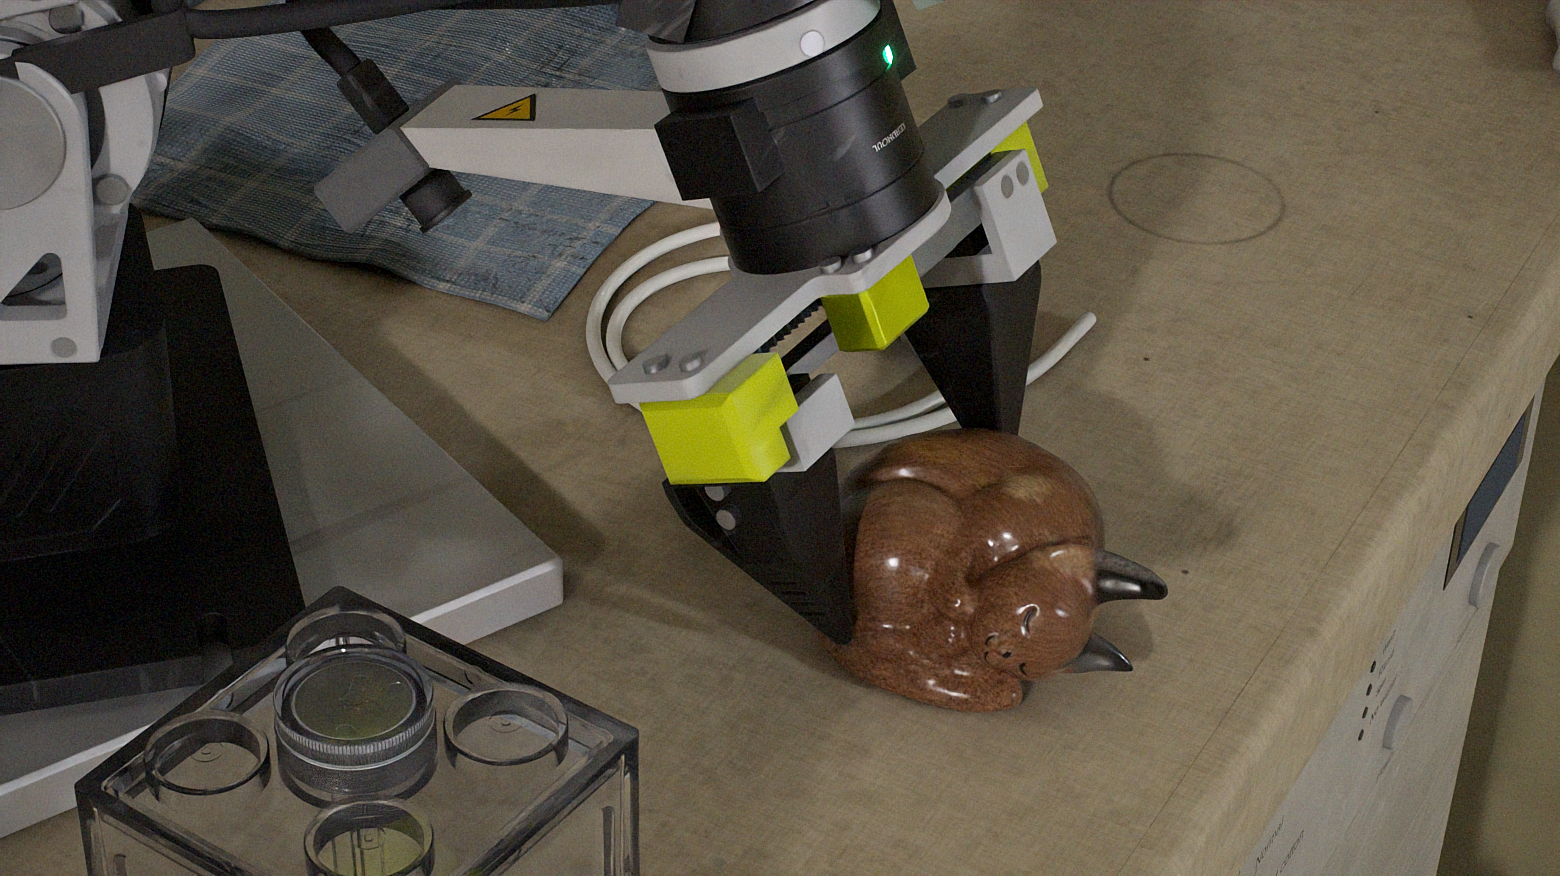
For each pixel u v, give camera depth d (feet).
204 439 2.685
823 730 2.514
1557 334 3.209
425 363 2.939
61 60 2.290
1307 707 2.627
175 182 3.194
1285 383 2.952
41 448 2.484
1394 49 3.530
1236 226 3.190
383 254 3.072
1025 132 2.671
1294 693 2.581
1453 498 2.947
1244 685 2.575
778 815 2.428
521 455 2.820
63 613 2.479
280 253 3.096
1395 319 3.052
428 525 2.641
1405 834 3.783
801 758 2.485
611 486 2.784
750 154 2.357
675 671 2.571
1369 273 3.122
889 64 2.431
